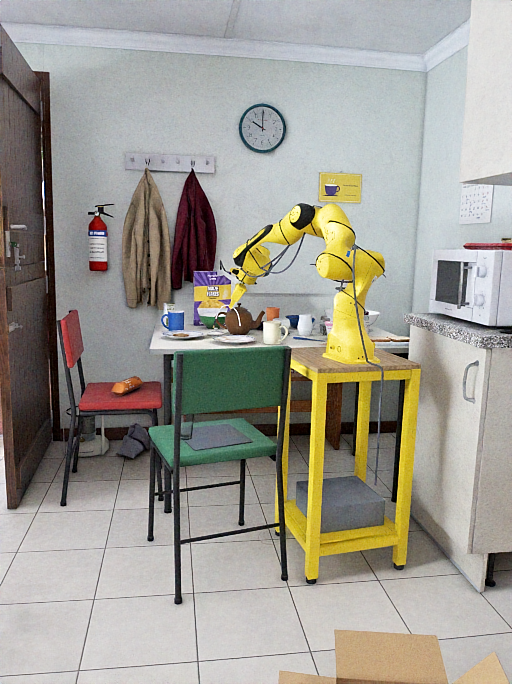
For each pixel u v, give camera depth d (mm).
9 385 2392
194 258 3206
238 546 2241
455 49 2987
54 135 3098
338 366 1903
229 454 1949
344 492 2171
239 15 2782
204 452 1934
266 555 2180
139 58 3098
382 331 2963
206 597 1907
